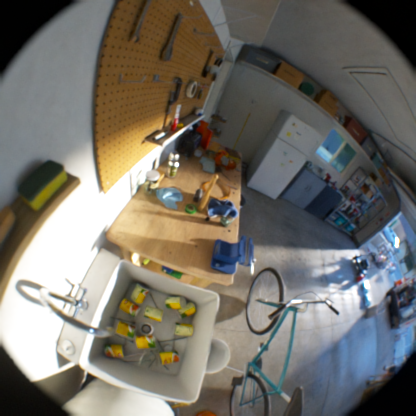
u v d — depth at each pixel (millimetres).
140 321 633
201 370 366
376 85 454
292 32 627
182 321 718
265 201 2869
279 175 2585
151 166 881
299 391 257
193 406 495
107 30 100
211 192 1014
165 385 329
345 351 1022
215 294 618
